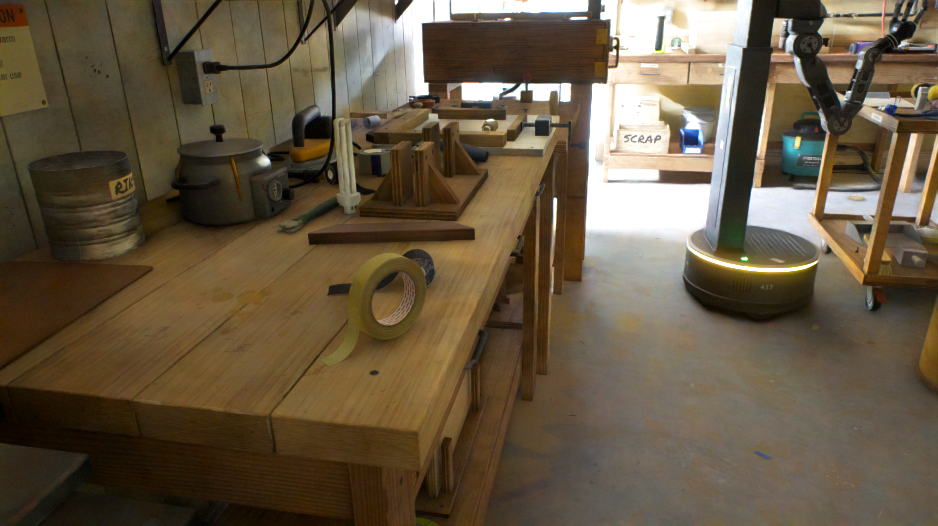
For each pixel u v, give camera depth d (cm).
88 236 95.0
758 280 264.4
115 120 120.1
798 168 466.9
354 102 231.6
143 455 71.8
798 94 496.6
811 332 262.5
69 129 109.9
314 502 69.4
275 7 174.0
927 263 286.5
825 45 448.6
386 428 57.6
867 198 431.0
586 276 318.7
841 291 297.9
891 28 248.0
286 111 183.3
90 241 95.3
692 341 257.3
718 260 270.0
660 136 459.8
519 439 202.0
